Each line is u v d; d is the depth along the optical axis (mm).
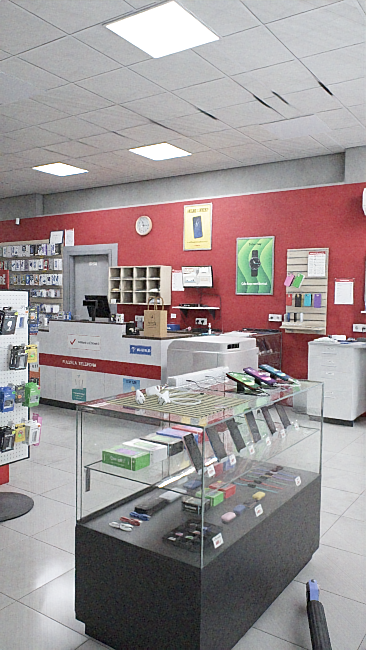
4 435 3101
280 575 2372
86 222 8584
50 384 6508
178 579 1845
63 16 3436
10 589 2464
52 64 4156
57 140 6202
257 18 3447
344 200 6220
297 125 5491
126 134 5930
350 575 2637
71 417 5938
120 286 7953
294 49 3840
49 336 6485
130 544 1965
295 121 5368
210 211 7242
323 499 3631
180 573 1839
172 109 5113
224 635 1950
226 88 4579
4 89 4648
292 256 6590
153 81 4453
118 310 8268
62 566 2680
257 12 3351
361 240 6127
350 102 4858
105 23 3505
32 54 3989
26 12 3390
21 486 3785
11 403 3150
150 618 1924
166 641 1886
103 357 5991
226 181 7438
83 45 3832
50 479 3937
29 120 5504
